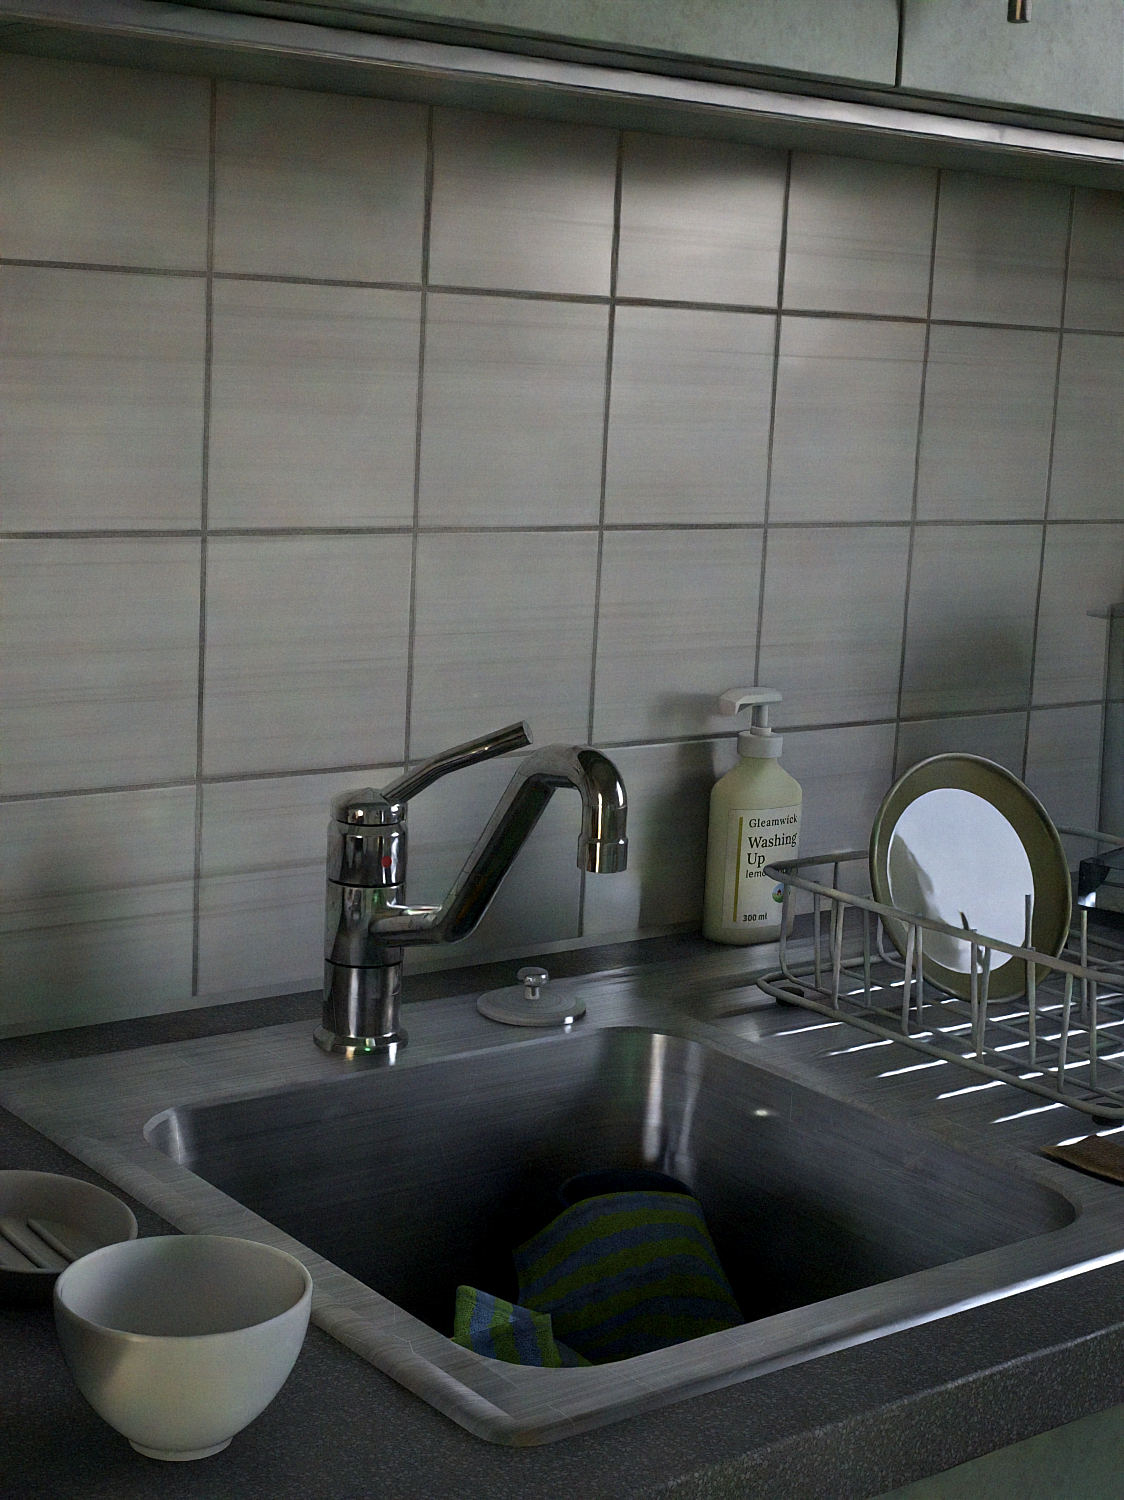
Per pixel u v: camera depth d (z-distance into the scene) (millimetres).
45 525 1283
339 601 1411
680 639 1588
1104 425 1826
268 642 1385
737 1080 1348
